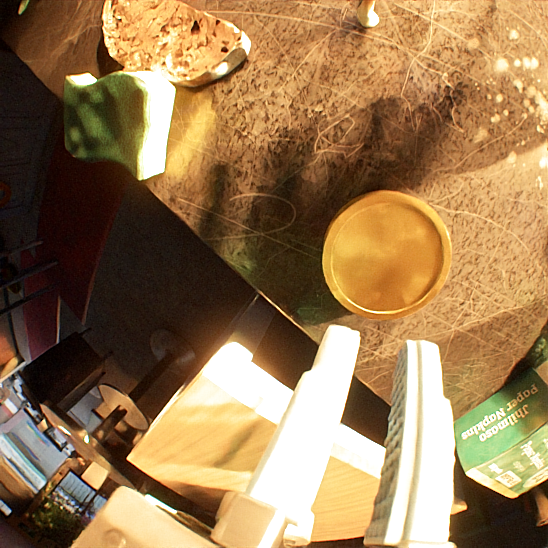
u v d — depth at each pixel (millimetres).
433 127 110
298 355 1475
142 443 276
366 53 102
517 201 109
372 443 216
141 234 1419
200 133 143
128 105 106
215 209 161
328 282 139
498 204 115
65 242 1658
